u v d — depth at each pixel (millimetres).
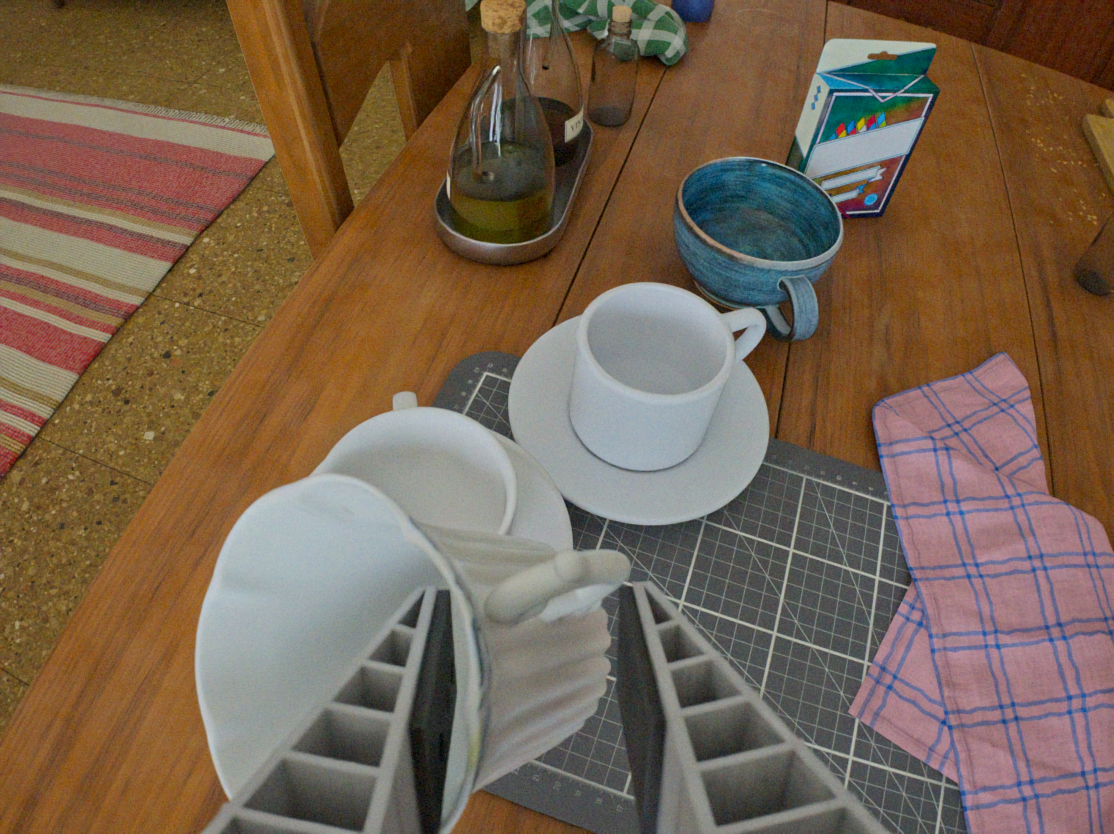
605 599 366
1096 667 329
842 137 491
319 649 134
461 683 154
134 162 1776
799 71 705
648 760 84
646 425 360
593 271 510
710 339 389
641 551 382
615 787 312
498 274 504
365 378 446
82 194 1696
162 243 1585
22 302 1470
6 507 1180
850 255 536
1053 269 545
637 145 604
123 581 359
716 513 397
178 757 310
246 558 121
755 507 400
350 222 531
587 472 391
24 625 1057
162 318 1460
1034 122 692
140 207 1666
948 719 328
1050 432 445
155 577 362
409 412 338
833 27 779
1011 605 359
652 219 547
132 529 377
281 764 74
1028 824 296
